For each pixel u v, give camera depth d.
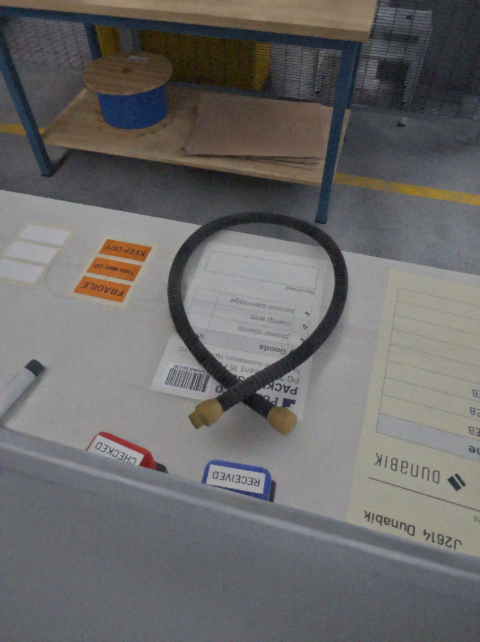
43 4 1.471
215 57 2.284
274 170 1.859
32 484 0.072
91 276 0.536
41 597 0.062
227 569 0.064
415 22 2.054
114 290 0.522
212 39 2.270
